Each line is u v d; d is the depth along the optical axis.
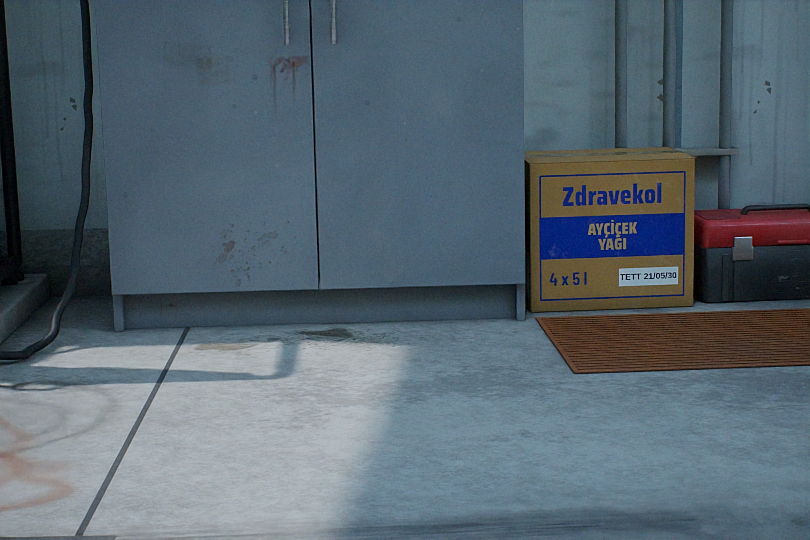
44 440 2.424
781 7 3.523
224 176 3.132
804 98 3.562
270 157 3.128
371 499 2.104
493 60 3.105
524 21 3.512
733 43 3.535
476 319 3.245
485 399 2.607
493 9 3.087
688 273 3.310
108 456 2.331
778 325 3.101
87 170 3.122
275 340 3.090
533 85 3.539
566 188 3.257
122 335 3.168
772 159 3.586
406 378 2.761
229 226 3.151
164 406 2.609
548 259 3.281
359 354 2.953
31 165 3.540
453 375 2.775
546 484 2.151
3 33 3.396
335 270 3.174
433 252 3.173
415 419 2.494
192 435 2.432
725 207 3.548
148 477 2.224
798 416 2.464
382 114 3.118
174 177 3.130
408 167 3.139
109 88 3.094
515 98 3.120
